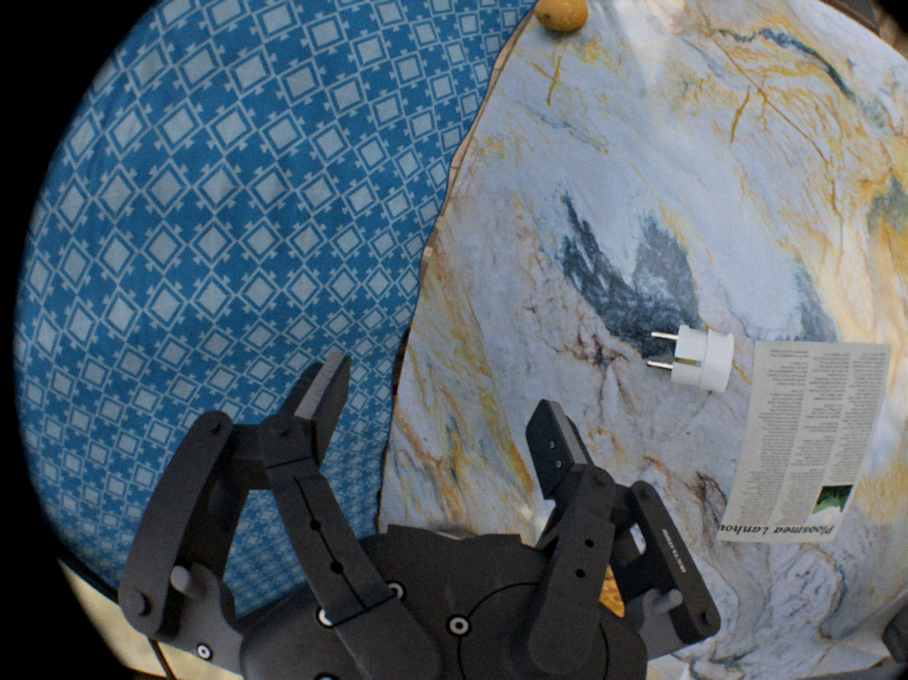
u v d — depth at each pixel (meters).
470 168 0.298
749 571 0.204
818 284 0.151
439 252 0.343
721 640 0.220
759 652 0.182
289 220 0.195
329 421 0.081
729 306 0.198
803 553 0.168
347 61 0.139
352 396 0.381
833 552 0.145
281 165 0.158
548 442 0.109
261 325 0.213
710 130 0.170
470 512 0.408
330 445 0.370
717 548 0.224
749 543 0.205
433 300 0.362
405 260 0.339
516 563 0.055
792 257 0.160
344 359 0.092
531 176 0.264
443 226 0.333
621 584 0.074
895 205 0.084
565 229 0.258
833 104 0.091
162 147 0.064
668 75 0.170
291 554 0.392
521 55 0.232
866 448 0.132
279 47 0.089
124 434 0.101
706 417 0.221
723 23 0.116
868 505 0.125
